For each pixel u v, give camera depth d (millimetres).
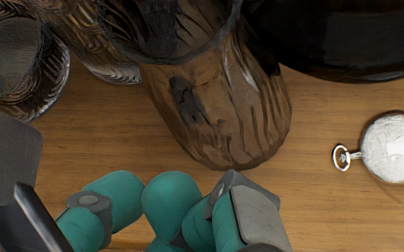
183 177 284
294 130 551
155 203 279
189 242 275
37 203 174
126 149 568
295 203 539
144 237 550
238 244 214
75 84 587
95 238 284
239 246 214
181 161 559
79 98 584
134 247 708
